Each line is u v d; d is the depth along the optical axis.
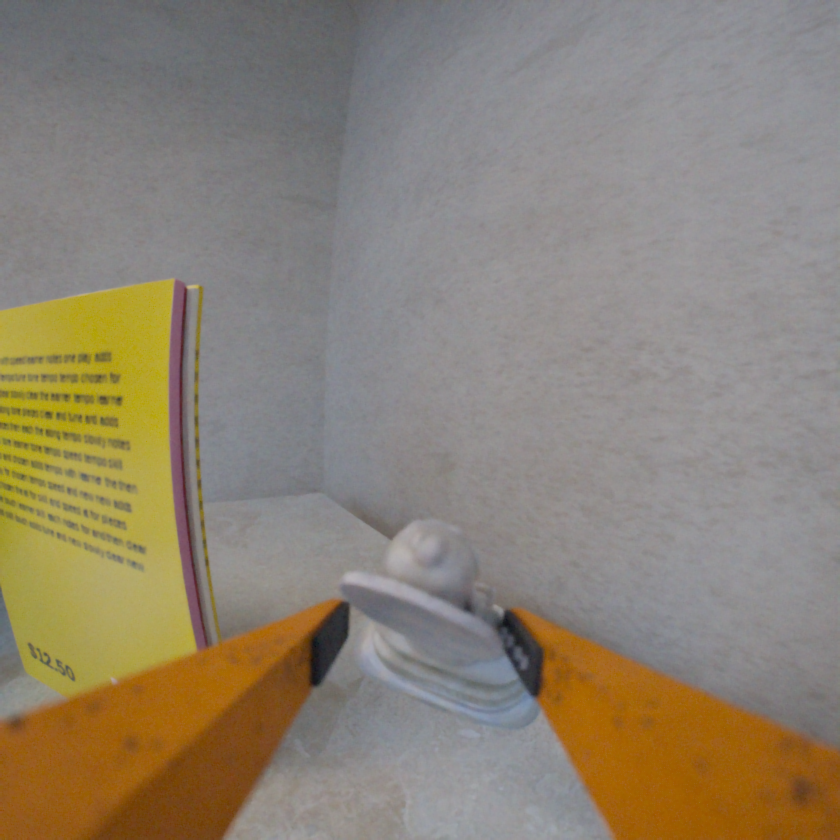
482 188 0.542
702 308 0.304
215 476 0.931
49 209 0.623
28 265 0.618
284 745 0.219
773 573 0.249
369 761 0.214
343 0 0.915
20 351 0.180
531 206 0.468
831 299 0.212
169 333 0.156
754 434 0.270
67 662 0.201
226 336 0.914
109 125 0.659
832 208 0.201
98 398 0.168
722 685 0.270
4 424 0.189
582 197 0.403
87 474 0.174
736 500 0.282
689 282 0.312
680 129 0.293
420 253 0.684
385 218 0.792
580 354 0.425
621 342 0.380
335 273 1.022
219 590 0.420
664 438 0.343
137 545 0.171
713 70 0.253
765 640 0.246
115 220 0.715
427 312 0.670
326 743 0.227
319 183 0.991
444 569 0.075
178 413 0.169
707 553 0.301
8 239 0.583
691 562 0.313
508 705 0.118
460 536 0.083
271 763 0.202
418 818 0.172
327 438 1.070
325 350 1.070
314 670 0.065
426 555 0.075
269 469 1.013
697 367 0.313
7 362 0.183
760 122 0.232
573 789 0.188
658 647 0.331
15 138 0.550
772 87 0.217
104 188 0.685
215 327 0.895
